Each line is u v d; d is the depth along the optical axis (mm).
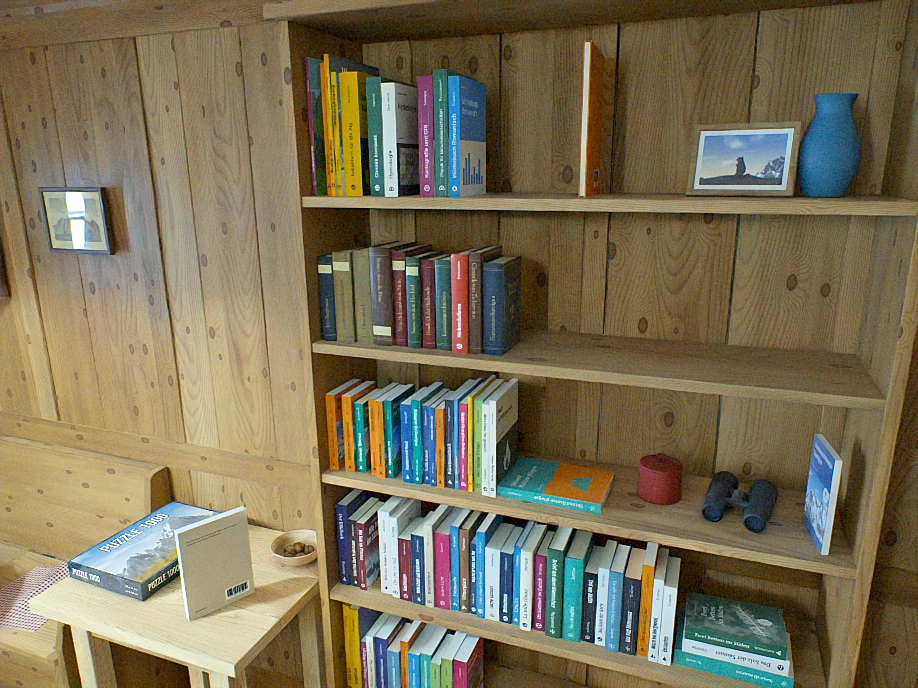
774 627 1360
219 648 1549
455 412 1441
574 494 1415
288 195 1772
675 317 1487
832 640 1328
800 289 1383
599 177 1472
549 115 1478
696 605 1430
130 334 2111
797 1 1199
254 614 1667
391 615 1774
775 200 1086
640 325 1520
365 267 1435
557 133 1471
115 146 1943
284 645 2211
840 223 1327
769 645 1315
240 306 1924
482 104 1390
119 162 1953
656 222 1452
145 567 1775
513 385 1507
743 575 1568
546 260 1563
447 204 1291
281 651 2224
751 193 1189
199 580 1638
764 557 1238
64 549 2376
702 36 1332
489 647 1904
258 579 1809
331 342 1493
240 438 2052
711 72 1342
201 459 2118
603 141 1450
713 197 1206
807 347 1406
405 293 1420
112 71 1880
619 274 1508
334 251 1543
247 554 1717
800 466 1471
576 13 1277
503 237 1586
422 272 1394
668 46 1358
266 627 1619
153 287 2013
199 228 1907
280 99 1709
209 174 1848
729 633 1344
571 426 1633
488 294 1350
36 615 2073
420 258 1394
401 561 1594
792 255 1373
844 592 1264
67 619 1683
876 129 1258
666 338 1506
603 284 1528
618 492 1470
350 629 1713
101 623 1639
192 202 1897
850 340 1363
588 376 1274
